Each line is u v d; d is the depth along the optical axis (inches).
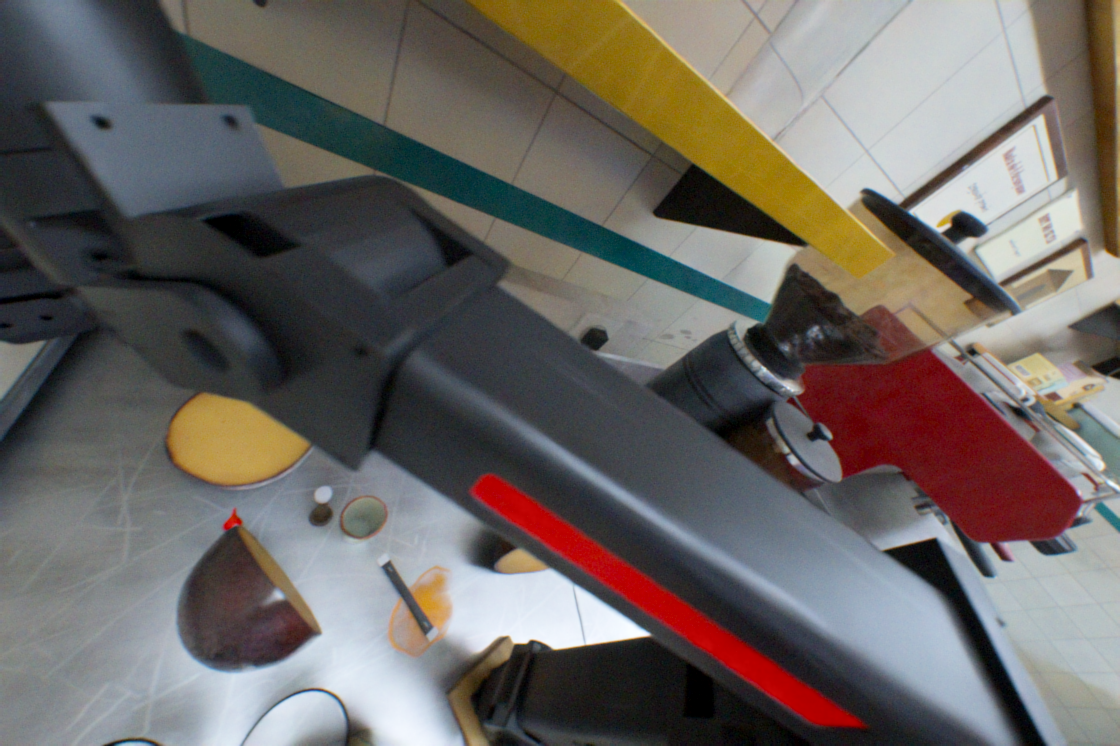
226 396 3.71
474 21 12.65
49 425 14.07
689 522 3.39
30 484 12.96
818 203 10.28
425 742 14.14
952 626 4.25
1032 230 29.12
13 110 3.29
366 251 3.58
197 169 4.04
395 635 15.60
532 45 6.13
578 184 18.39
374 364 2.91
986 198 24.47
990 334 46.60
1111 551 77.19
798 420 20.18
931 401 27.72
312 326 2.92
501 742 11.56
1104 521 78.39
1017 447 24.00
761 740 5.23
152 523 13.91
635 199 19.77
